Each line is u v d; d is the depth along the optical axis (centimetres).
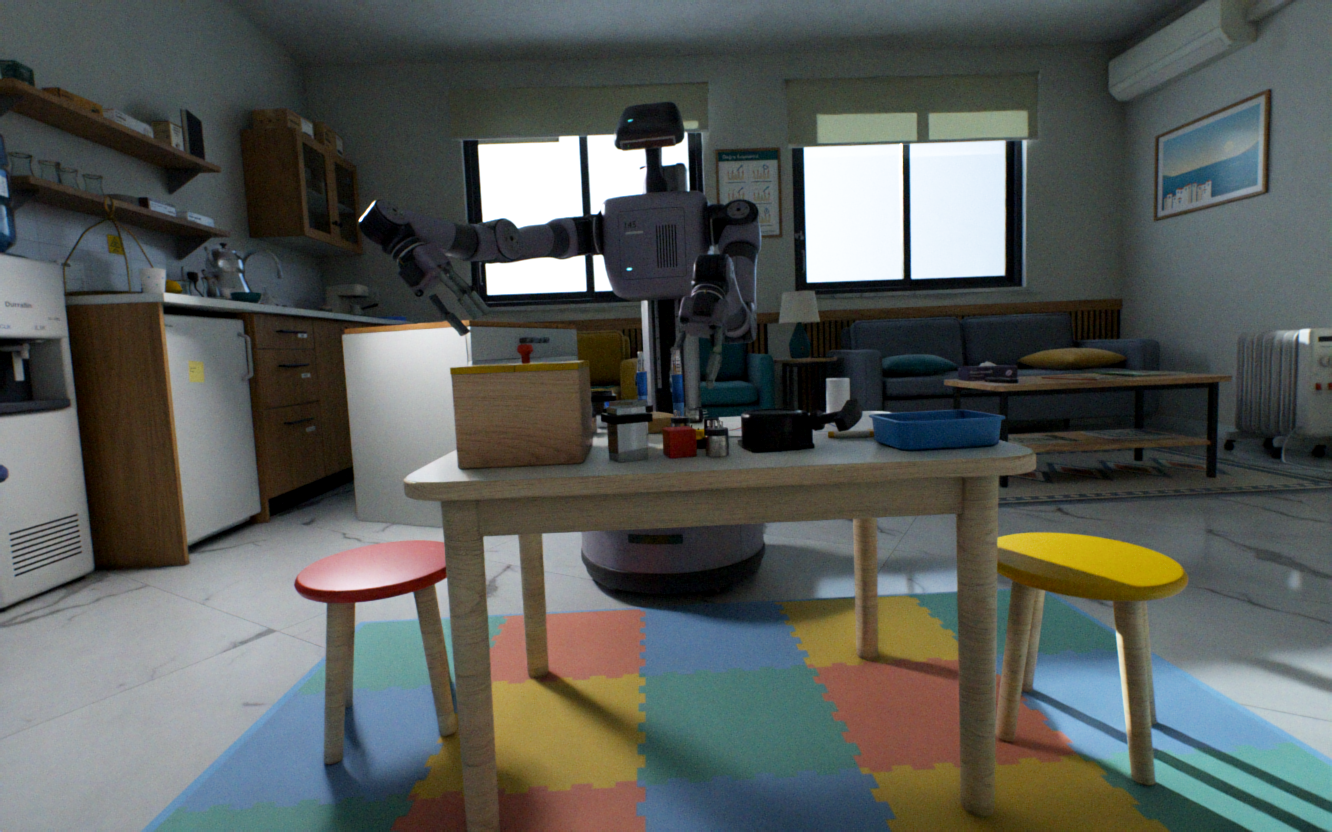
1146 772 88.8
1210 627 136.5
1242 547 184.8
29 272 183.8
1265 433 315.0
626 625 147.9
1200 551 182.9
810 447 87.1
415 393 239.7
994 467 76.0
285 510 281.2
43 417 186.1
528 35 383.7
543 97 411.4
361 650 140.7
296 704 119.4
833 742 101.6
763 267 430.3
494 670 129.3
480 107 410.8
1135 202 423.4
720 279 114.9
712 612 153.2
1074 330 438.7
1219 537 194.4
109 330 201.9
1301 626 135.2
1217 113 359.4
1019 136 422.1
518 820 87.3
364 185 418.6
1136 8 381.1
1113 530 205.4
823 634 139.3
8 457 175.5
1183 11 380.2
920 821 84.2
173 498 206.6
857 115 418.0
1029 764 94.5
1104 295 438.5
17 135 218.8
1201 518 214.5
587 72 417.0
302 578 104.5
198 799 94.2
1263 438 341.0
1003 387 259.6
